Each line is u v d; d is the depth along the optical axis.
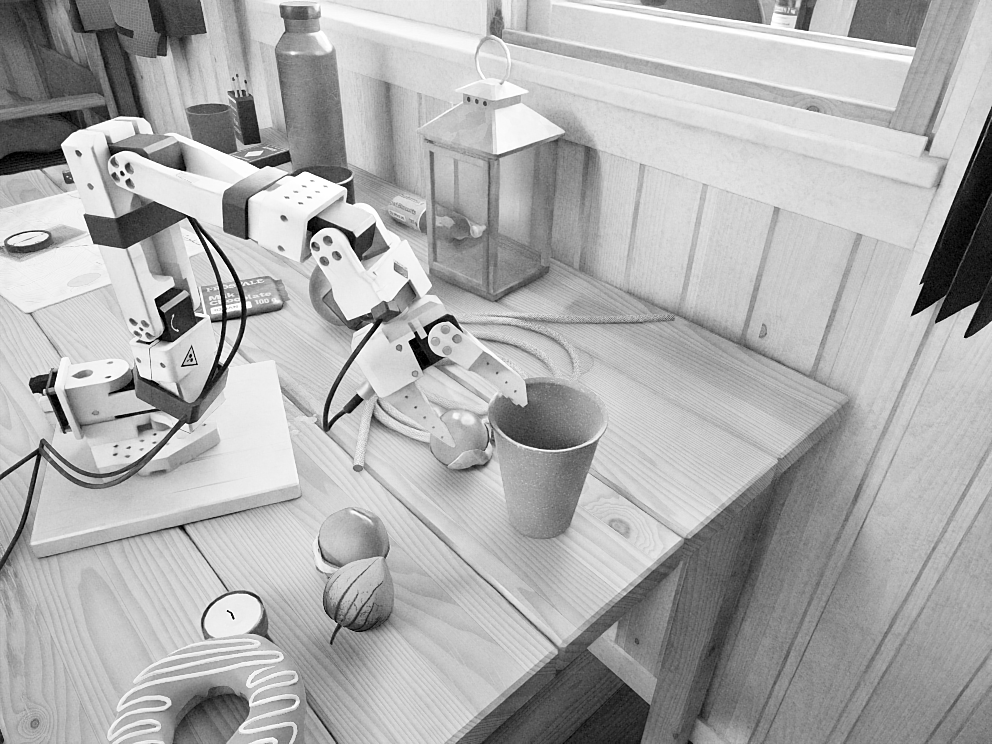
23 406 0.642
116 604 0.469
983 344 0.605
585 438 0.515
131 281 0.465
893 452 0.710
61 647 0.442
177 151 0.443
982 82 0.530
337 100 1.005
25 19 2.366
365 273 0.415
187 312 0.513
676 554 0.530
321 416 0.641
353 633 0.456
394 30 1.023
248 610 0.451
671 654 0.972
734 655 0.996
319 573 0.495
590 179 0.873
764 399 0.681
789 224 0.694
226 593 0.460
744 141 0.689
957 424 0.646
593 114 0.814
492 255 0.791
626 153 0.800
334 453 0.600
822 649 0.870
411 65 1.027
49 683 0.422
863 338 0.682
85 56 2.238
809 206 0.665
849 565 0.793
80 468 0.552
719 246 0.763
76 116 2.597
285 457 0.569
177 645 0.445
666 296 0.844
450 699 0.421
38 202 1.035
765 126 0.653
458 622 0.465
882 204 0.616
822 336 0.713
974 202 0.448
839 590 0.816
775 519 0.857
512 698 0.432
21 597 0.472
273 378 0.659
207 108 1.210
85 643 0.445
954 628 0.726
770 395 0.687
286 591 0.482
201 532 0.523
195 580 0.487
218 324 0.769
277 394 0.638
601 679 1.230
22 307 0.783
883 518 0.739
